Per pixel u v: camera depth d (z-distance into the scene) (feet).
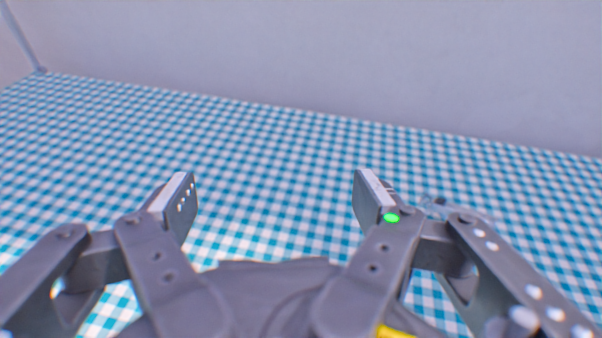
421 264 0.340
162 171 2.182
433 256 0.332
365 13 2.411
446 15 2.288
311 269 0.259
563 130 2.663
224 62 2.996
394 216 0.331
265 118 2.724
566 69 2.336
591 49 2.206
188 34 2.881
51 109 2.683
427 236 0.327
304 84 2.958
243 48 2.851
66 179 2.082
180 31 2.879
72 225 0.300
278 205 2.003
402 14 2.354
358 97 2.919
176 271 0.226
